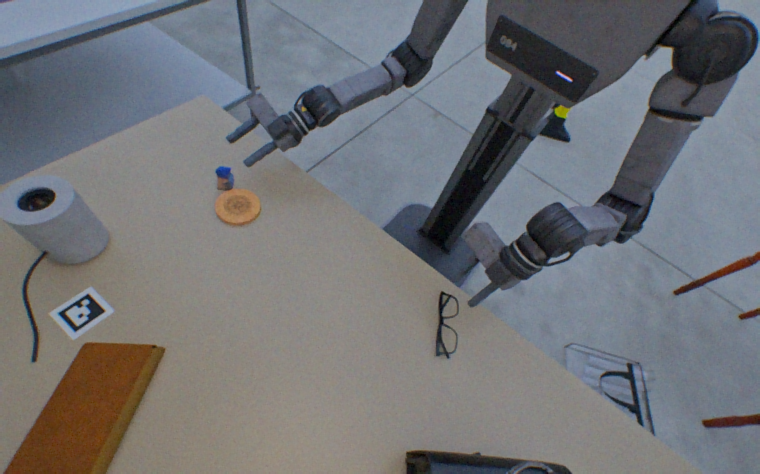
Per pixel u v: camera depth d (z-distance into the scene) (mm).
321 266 758
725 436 1629
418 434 626
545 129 2538
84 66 1677
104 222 706
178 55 1860
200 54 2245
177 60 1838
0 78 1478
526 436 664
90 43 1767
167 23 2337
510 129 1005
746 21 513
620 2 553
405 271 797
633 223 713
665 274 2102
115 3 1141
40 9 1051
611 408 730
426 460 503
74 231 593
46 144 1414
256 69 2286
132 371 558
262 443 569
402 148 2188
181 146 846
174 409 568
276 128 752
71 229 586
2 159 1340
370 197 1926
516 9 643
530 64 695
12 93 1508
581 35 609
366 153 2097
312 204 839
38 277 627
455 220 1373
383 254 808
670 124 618
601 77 630
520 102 943
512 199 2159
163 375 590
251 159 780
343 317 709
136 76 1716
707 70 543
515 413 682
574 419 701
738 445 1619
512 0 638
